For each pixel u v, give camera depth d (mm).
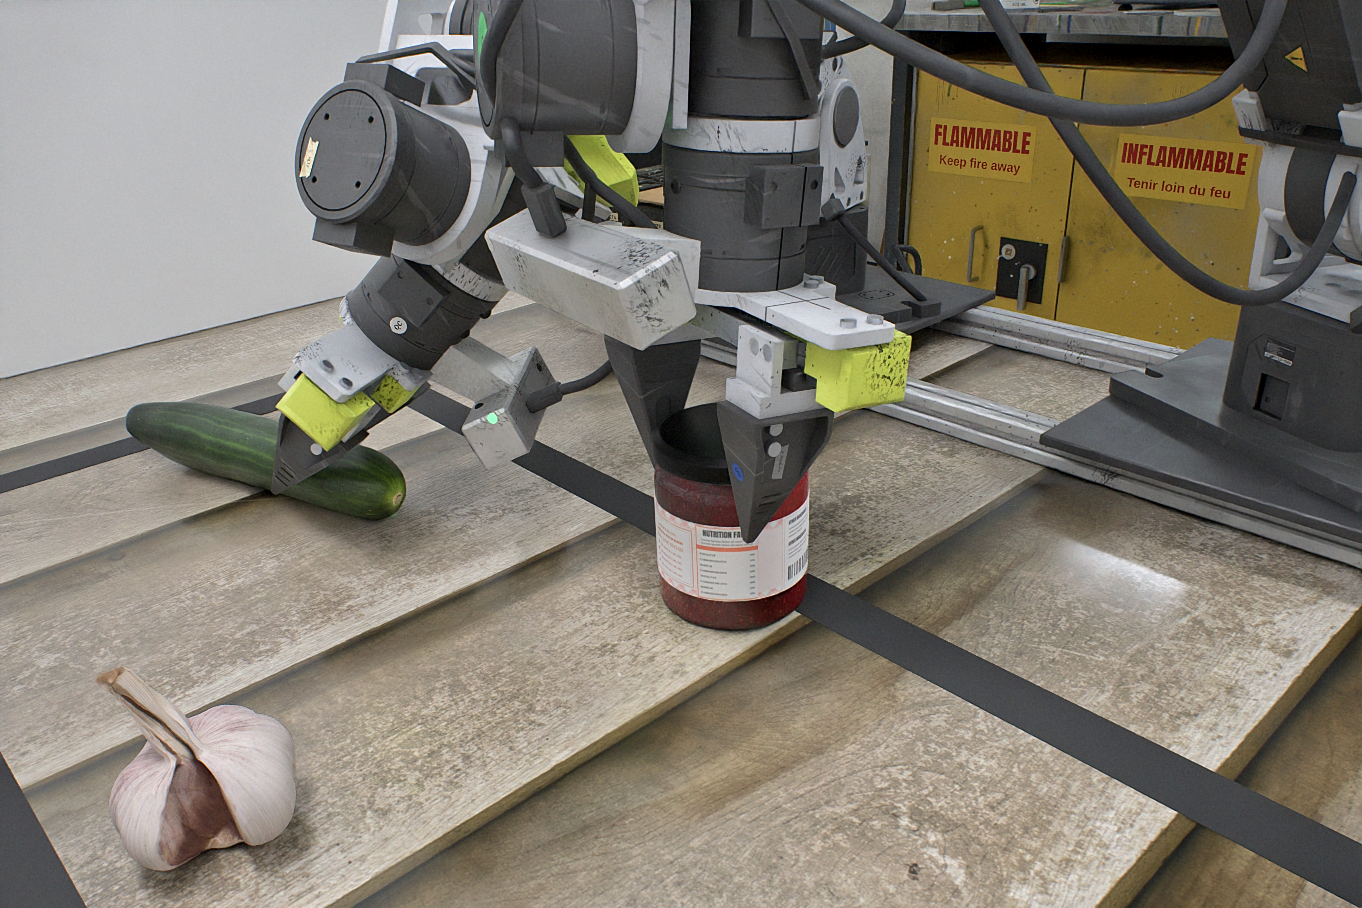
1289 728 381
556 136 359
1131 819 344
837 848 338
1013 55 346
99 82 747
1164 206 2131
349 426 462
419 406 685
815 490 560
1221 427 529
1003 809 350
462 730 396
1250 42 309
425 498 568
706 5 352
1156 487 532
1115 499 540
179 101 786
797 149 371
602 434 636
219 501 573
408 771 377
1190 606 452
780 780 366
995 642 434
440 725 399
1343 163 459
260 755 333
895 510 538
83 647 453
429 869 336
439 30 494
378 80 418
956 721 391
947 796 356
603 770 374
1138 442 538
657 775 370
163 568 511
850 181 730
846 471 579
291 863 340
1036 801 353
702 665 426
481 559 508
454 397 698
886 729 388
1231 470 507
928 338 770
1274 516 477
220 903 326
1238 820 342
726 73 357
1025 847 335
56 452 640
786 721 394
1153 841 336
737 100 360
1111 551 495
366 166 413
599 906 320
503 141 345
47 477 607
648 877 330
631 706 405
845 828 345
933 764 370
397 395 505
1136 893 318
